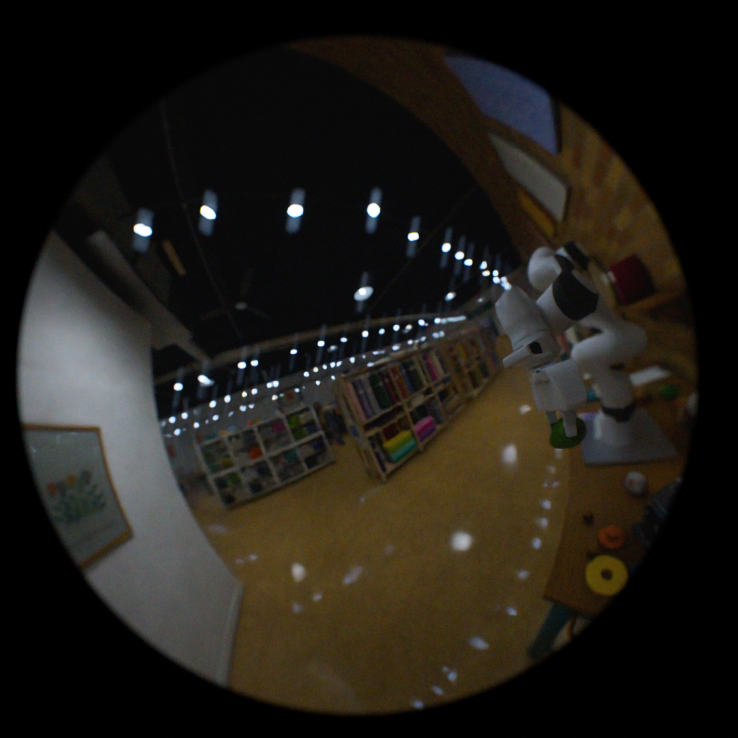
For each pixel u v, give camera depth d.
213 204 0.521
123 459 0.395
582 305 0.123
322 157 0.974
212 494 3.326
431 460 2.107
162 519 0.467
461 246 3.439
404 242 2.915
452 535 0.846
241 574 0.798
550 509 0.525
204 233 1.165
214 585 0.447
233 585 0.586
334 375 11.227
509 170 0.481
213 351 2.897
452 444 2.233
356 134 0.773
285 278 2.775
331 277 3.335
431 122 0.547
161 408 4.663
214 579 0.491
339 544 1.163
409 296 5.827
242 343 3.230
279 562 0.995
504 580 0.337
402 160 1.161
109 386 0.421
